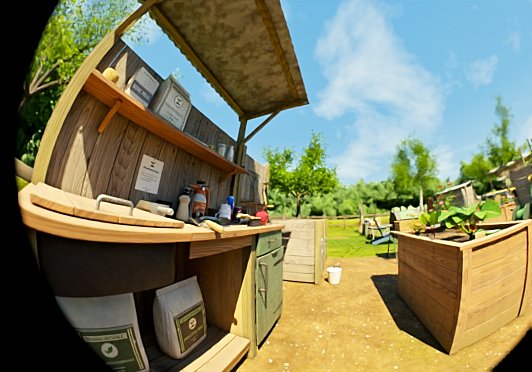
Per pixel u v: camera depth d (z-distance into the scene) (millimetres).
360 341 703
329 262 2915
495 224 766
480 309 386
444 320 509
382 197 43175
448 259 672
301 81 1553
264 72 1385
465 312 412
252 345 583
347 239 5947
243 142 1700
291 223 2236
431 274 812
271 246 1041
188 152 1032
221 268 799
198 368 295
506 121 10628
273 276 998
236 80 1413
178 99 782
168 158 858
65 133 265
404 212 2795
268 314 817
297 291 1632
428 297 764
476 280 479
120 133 546
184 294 541
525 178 1015
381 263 2521
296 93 1655
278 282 1069
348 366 486
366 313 1061
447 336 415
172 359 282
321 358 578
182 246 860
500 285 392
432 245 879
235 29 961
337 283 1840
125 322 211
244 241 763
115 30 389
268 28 976
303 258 2018
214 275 788
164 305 406
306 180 12265
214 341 517
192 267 829
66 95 238
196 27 858
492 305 358
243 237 760
